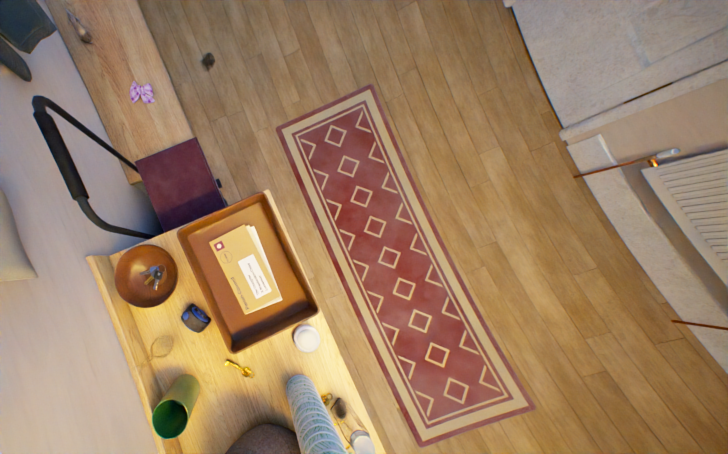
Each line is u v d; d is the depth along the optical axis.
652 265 1.355
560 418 1.349
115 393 0.454
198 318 0.509
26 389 0.326
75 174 0.448
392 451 1.335
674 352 1.367
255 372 0.566
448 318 1.362
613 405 1.354
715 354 1.356
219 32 1.435
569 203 1.398
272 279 0.566
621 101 1.247
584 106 1.329
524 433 1.344
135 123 0.939
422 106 1.421
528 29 1.404
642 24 1.166
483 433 1.342
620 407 1.354
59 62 0.839
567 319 1.371
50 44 0.839
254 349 0.568
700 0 1.077
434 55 1.433
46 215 0.473
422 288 1.368
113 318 0.511
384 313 1.361
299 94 1.422
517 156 1.409
